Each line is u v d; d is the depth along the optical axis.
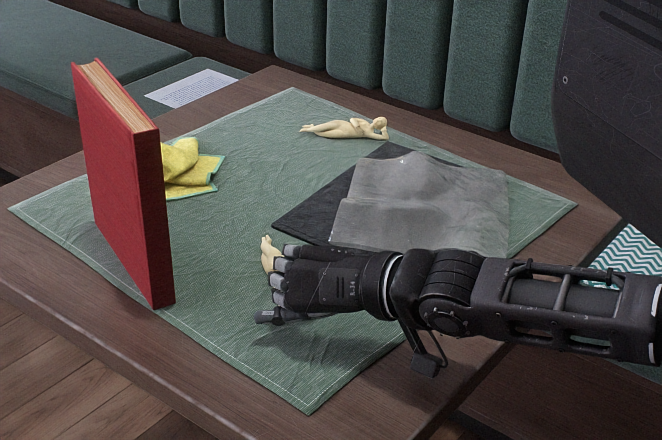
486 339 0.904
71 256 1.008
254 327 0.908
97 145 0.945
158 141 0.831
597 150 0.426
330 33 2.009
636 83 0.383
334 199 1.117
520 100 1.775
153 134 0.825
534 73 1.729
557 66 0.438
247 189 1.140
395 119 1.326
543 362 1.560
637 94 0.384
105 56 2.235
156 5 2.338
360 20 1.939
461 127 1.978
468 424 1.808
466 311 0.751
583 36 0.411
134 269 0.951
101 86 0.909
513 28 1.723
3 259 1.000
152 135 0.825
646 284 0.698
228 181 1.156
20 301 0.958
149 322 0.913
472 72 1.816
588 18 0.405
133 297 0.945
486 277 0.756
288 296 0.841
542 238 1.064
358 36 1.961
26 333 2.032
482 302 0.742
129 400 1.860
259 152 1.224
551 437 1.624
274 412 0.810
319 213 1.089
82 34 2.355
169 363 0.862
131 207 0.891
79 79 0.936
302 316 0.862
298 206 1.101
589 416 1.547
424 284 0.783
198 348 0.881
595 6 0.399
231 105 1.351
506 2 1.702
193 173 1.155
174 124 1.293
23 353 1.975
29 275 0.976
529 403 1.623
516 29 1.724
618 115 0.398
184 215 1.084
